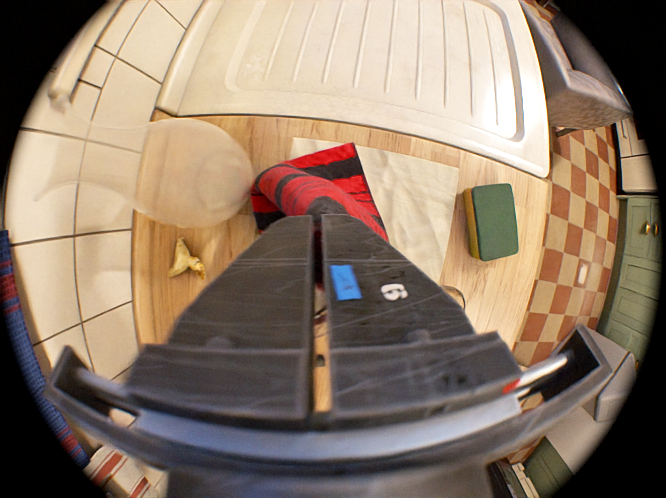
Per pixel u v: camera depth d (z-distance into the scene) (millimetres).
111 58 154
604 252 1087
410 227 318
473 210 285
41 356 121
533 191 296
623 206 954
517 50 261
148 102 259
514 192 300
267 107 311
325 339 345
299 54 310
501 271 315
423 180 309
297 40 309
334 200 138
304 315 58
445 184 307
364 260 77
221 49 303
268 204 306
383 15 291
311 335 62
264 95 311
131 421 275
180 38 255
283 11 301
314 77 317
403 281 68
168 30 220
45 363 125
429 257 320
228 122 318
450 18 280
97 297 236
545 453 1124
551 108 566
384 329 54
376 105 302
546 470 958
